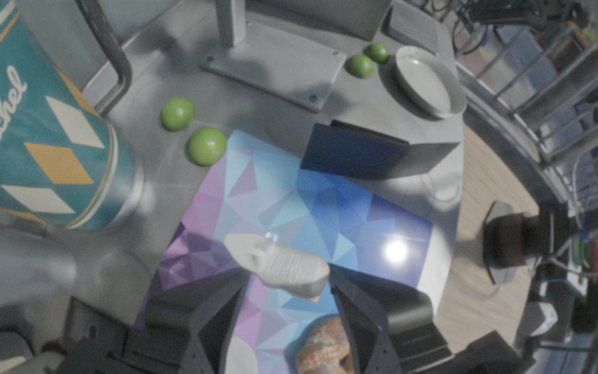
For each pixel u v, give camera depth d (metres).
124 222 0.188
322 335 0.161
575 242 0.425
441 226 0.231
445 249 0.221
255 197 0.216
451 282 0.303
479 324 0.273
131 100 0.243
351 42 0.326
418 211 0.234
